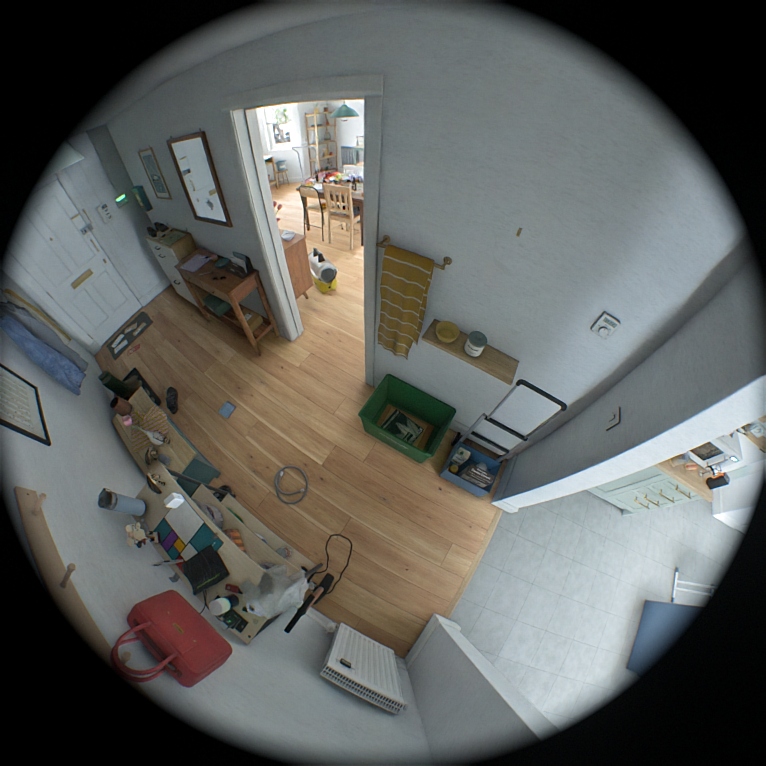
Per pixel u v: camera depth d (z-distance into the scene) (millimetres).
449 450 2036
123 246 2205
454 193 820
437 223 956
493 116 540
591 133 428
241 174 1185
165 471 1003
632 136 366
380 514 1764
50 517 439
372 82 584
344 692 667
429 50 446
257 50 574
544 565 1523
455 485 1887
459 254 1014
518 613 1341
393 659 1009
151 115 1025
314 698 560
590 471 913
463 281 1105
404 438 2049
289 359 2439
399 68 525
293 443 2018
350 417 2159
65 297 1789
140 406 1609
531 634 1239
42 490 480
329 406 2203
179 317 2733
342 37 480
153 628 384
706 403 425
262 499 1766
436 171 785
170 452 1453
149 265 2667
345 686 665
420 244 1077
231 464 1885
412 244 1098
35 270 1364
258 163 1199
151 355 2418
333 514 1749
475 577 1514
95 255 1932
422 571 1548
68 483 636
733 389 345
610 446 827
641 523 1606
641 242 550
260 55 591
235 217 1552
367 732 476
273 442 2011
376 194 964
